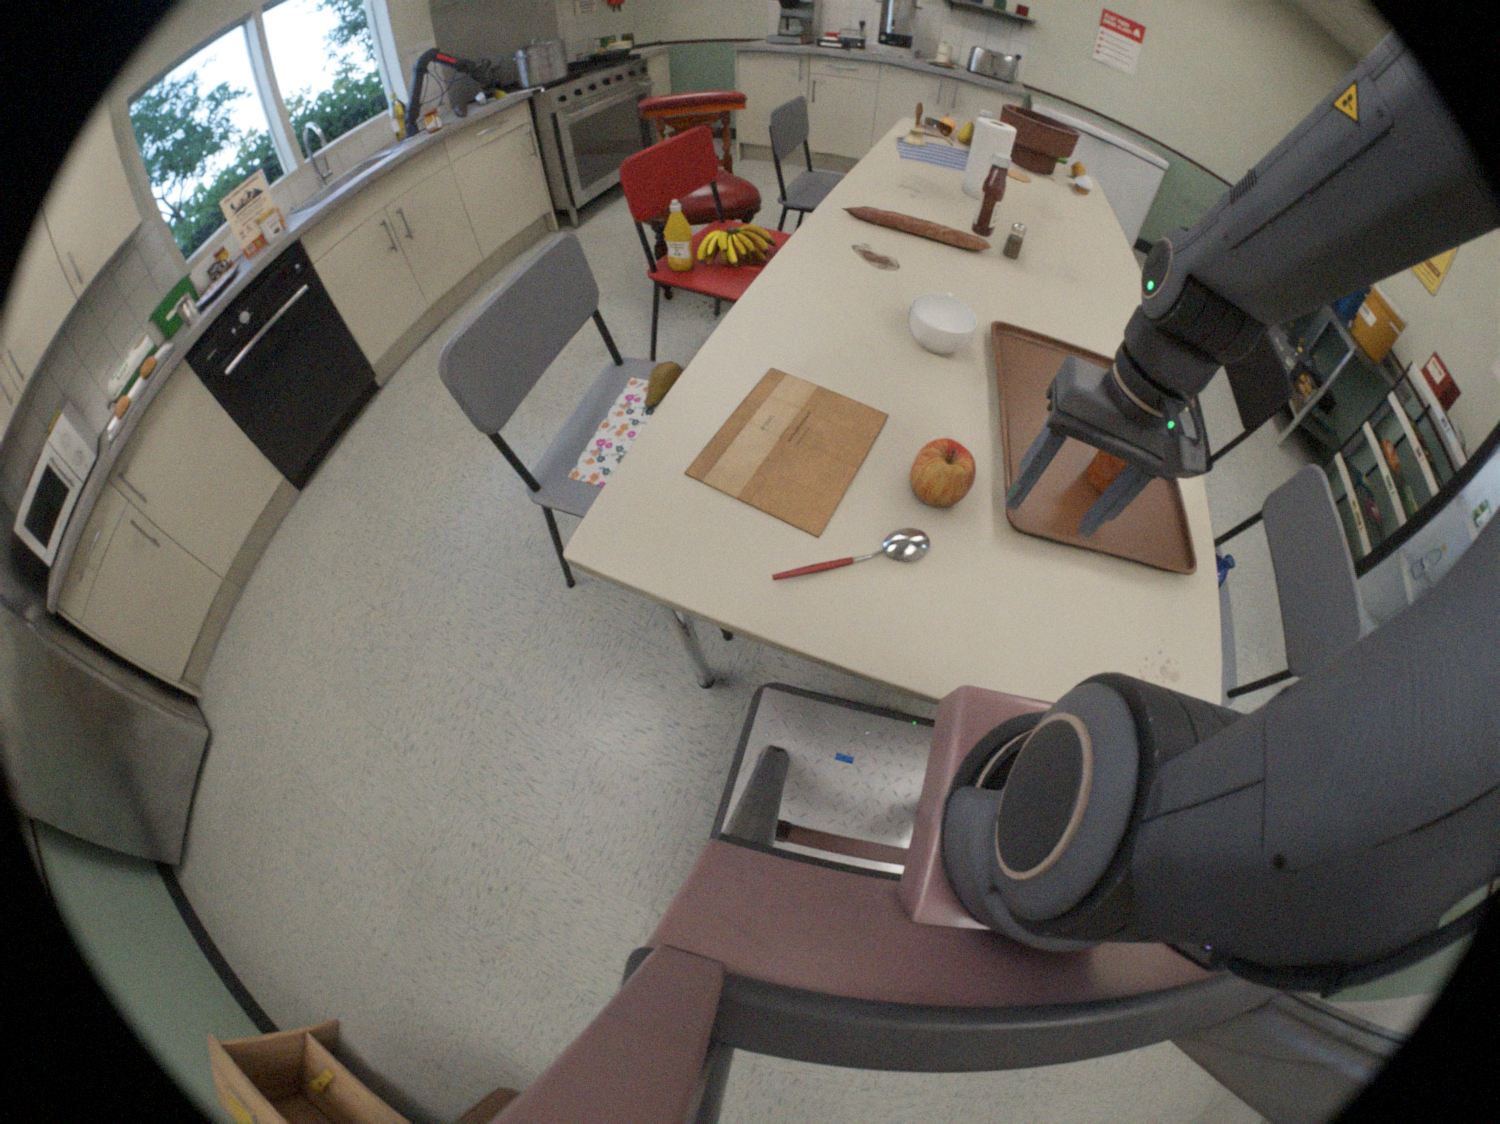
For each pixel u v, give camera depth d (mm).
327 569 1325
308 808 928
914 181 1113
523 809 1030
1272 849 61
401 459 1557
